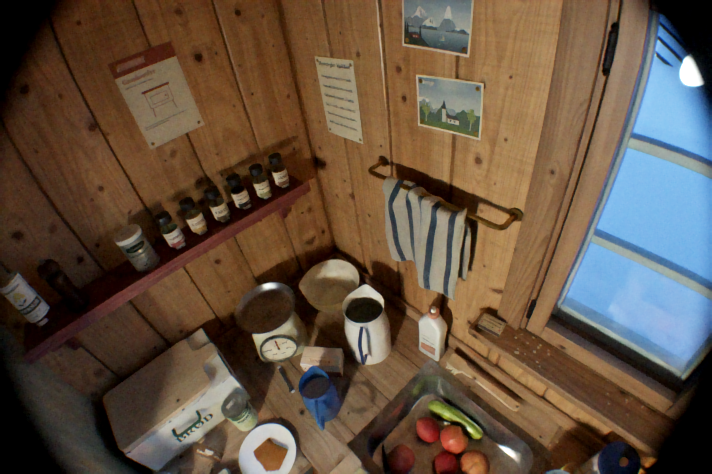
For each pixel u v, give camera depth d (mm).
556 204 540
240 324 998
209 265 1023
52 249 698
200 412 892
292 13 812
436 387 1057
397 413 986
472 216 639
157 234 873
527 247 634
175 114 776
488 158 616
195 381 896
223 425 963
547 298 679
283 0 814
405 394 970
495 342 768
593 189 494
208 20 735
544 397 859
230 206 958
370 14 638
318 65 843
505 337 773
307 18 781
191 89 778
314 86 911
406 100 692
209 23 739
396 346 1096
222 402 939
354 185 1033
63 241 711
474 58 531
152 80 709
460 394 960
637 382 592
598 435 752
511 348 750
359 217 1115
